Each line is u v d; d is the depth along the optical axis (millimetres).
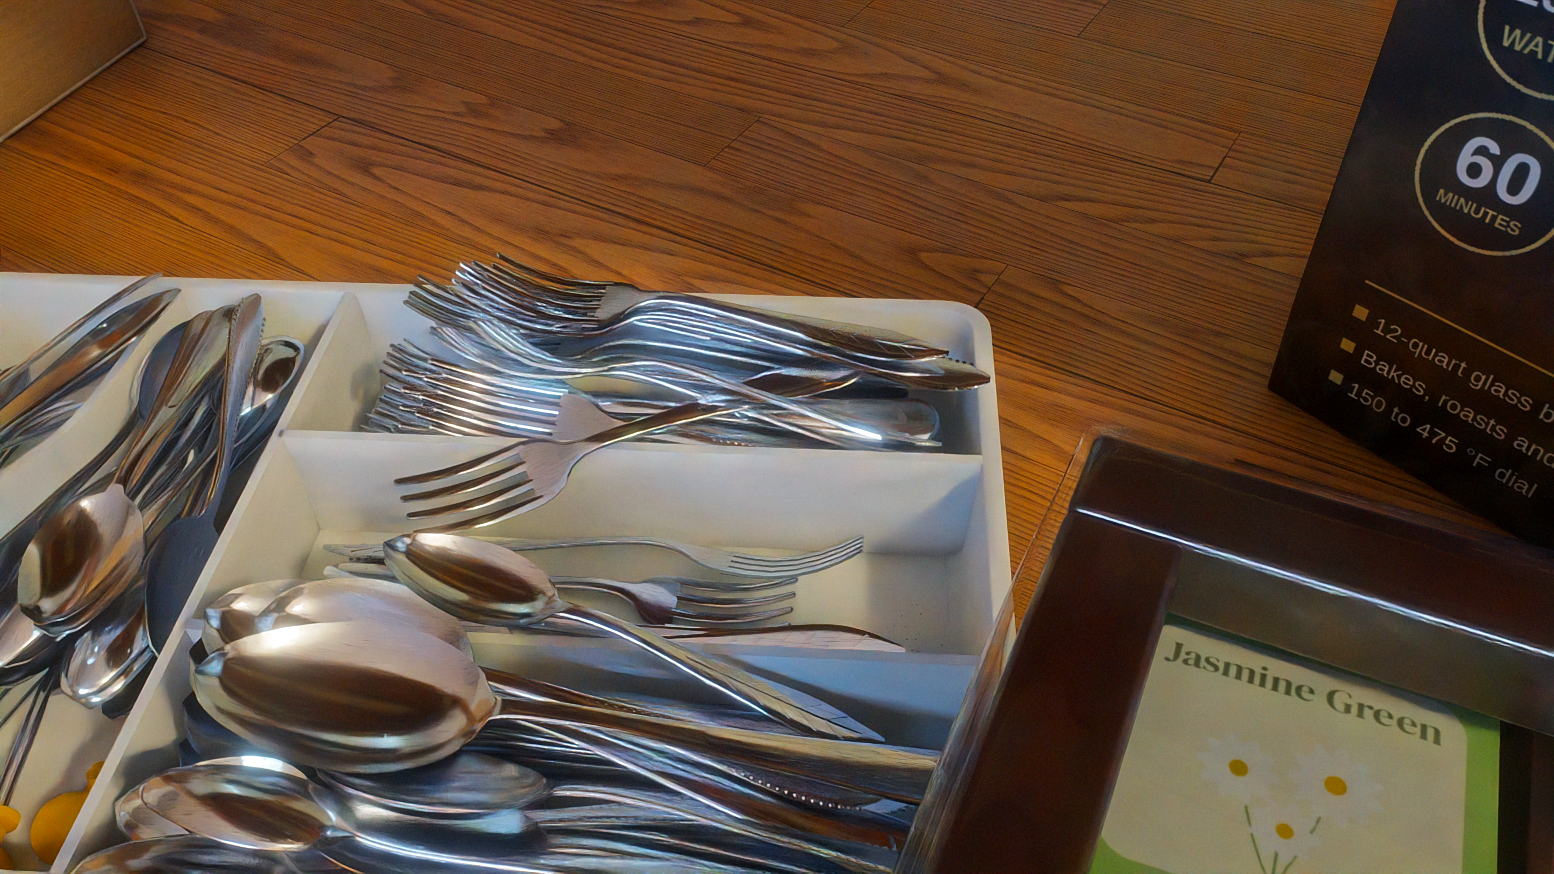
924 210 620
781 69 724
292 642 333
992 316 561
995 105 692
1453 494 475
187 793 294
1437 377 457
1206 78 710
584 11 779
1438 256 435
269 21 775
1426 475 480
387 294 495
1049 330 553
